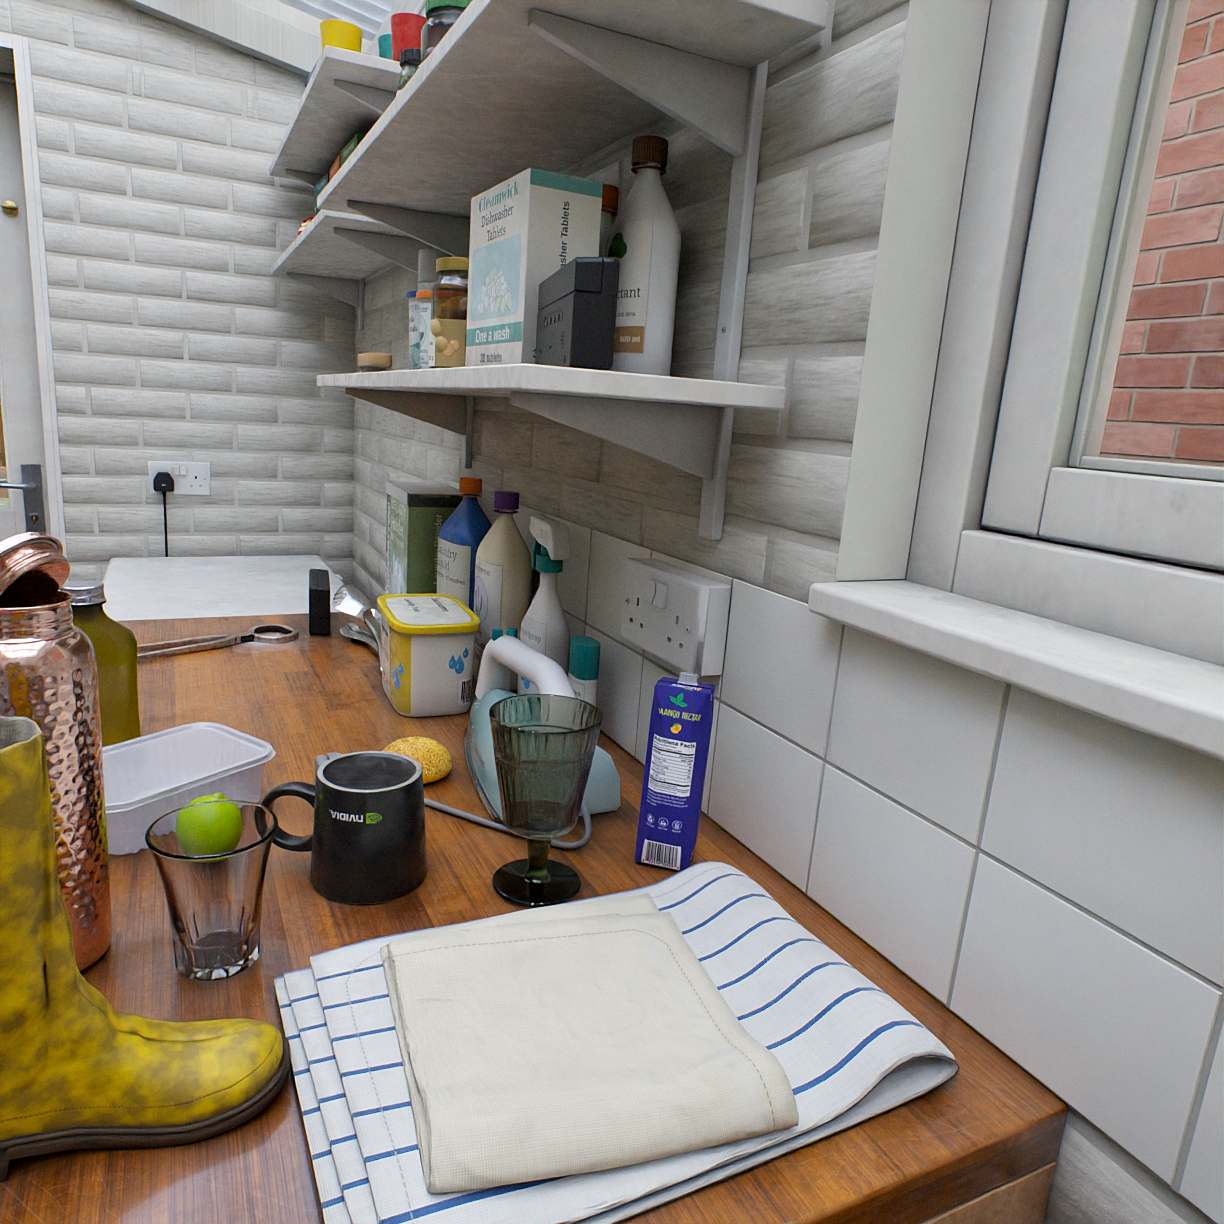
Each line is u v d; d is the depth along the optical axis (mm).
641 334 795
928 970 595
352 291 2207
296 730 989
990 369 626
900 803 615
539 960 561
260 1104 455
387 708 1080
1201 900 431
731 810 804
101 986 549
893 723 616
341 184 1206
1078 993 493
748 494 768
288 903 653
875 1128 479
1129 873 464
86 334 2091
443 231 1368
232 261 2188
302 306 2280
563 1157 416
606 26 656
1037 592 594
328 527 2444
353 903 657
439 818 804
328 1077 468
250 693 1099
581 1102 436
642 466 939
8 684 495
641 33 664
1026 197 603
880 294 626
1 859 380
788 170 704
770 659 743
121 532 2225
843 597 626
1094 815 481
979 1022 557
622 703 995
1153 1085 457
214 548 2328
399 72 1421
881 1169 452
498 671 937
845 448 659
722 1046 492
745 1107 450
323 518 2433
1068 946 498
